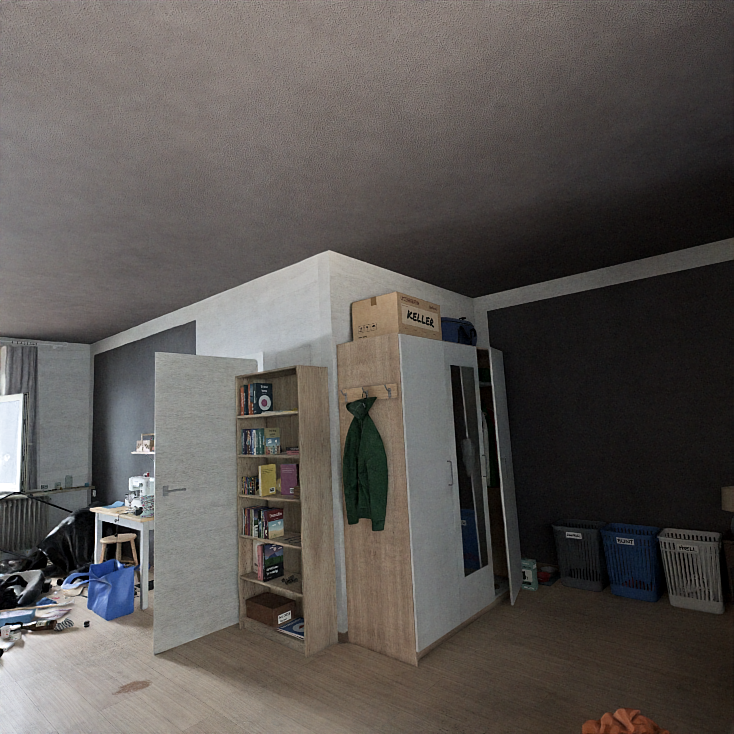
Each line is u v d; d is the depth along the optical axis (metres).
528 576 3.958
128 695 2.649
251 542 3.588
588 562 3.871
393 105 1.933
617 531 4.014
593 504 4.196
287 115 1.963
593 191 2.771
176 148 2.153
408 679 2.672
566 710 2.324
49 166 2.246
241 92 1.815
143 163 2.260
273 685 2.679
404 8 1.481
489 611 3.554
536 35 1.612
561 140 2.238
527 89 1.877
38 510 5.795
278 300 3.850
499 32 1.592
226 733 2.275
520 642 3.044
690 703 2.331
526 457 4.620
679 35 1.642
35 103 1.820
